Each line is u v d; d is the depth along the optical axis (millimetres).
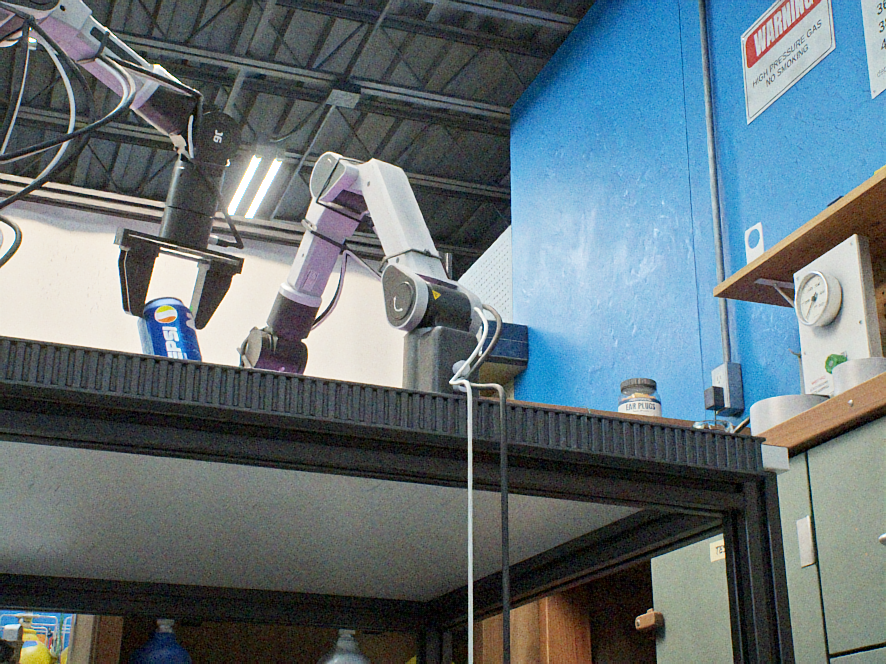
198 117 1583
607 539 1820
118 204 2409
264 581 2184
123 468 1564
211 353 2422
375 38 5224
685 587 2071
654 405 2989
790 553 1826
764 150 3323
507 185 5752
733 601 1533
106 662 2331
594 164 4262
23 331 2303
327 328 2527
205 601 2217
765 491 1557
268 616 2237
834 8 3126
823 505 1771
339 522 1812
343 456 1372
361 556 2011
